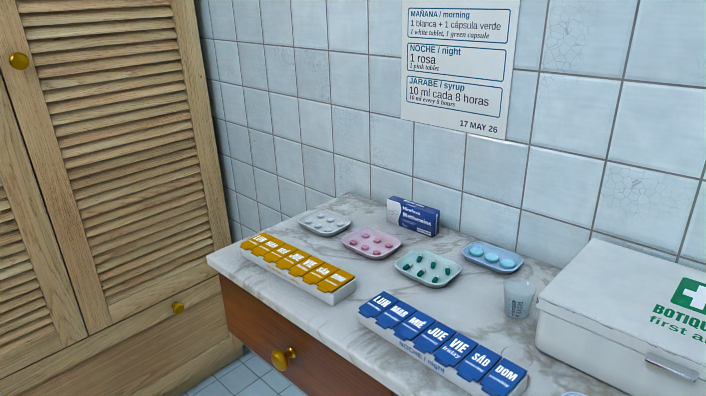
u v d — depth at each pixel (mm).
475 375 515
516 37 680
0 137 974
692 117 564
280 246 785
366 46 881
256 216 1376
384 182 962
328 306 675
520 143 728
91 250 1179
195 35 1218
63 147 1076
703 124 558
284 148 1169
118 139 1154
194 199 1348
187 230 1366
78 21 1023
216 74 1280
